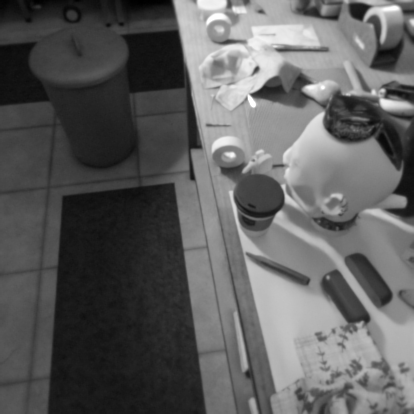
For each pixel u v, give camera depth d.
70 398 1.399
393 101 0.923
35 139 2.145
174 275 1.675
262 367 0.606
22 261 1.717
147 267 1.696
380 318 0.649
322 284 0.672
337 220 0.706
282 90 0.979
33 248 1.754
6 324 1.557
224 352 1.494
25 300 1.614
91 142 1.861
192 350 1.495
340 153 0.574
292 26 1.152
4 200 1.907
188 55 1.071
